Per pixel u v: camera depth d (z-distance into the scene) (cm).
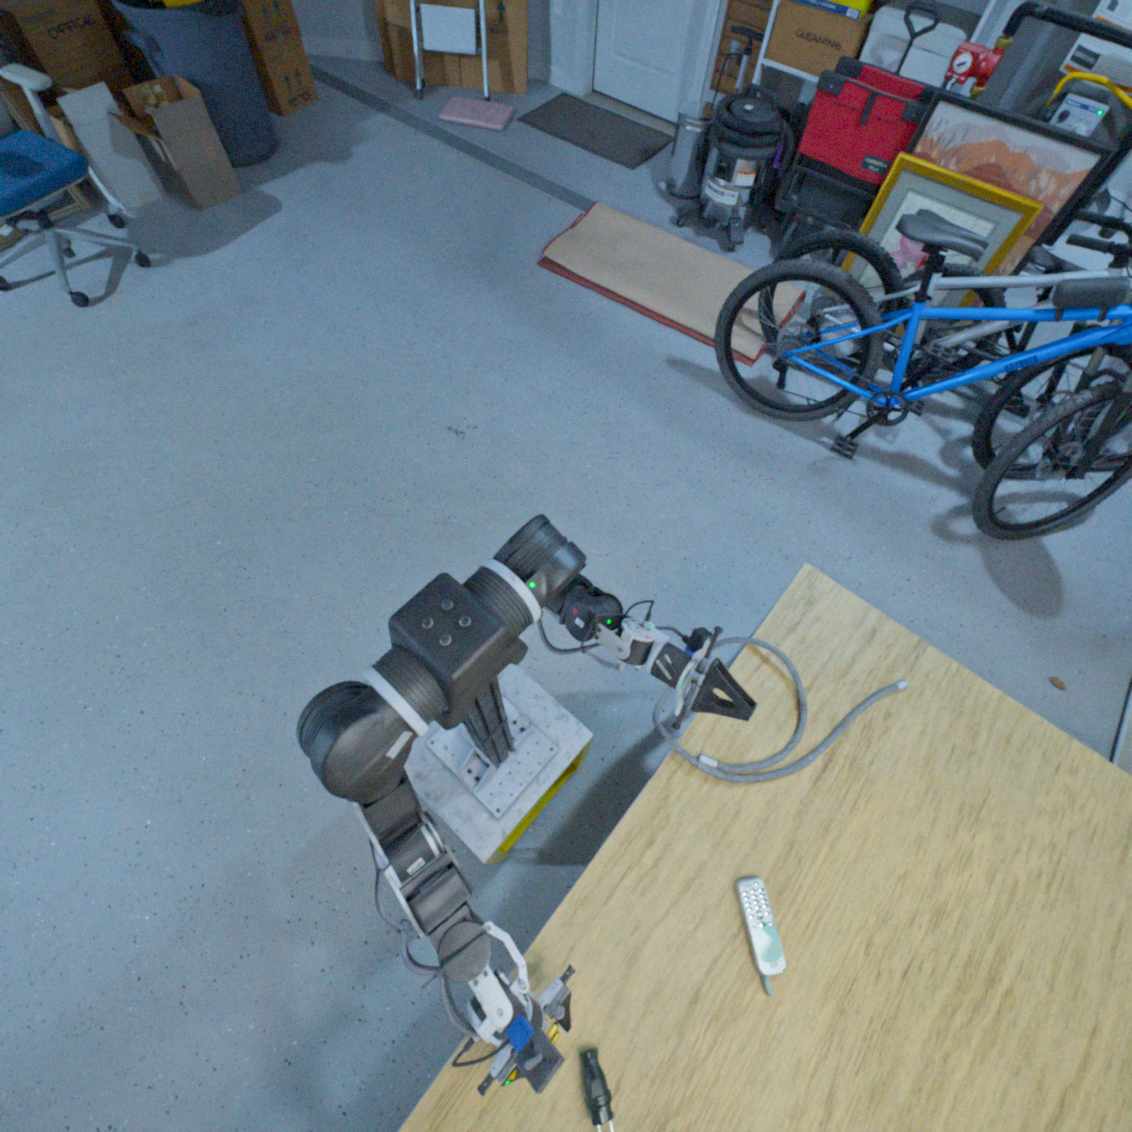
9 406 234.9
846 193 273.0
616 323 275.0
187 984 144.3
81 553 203.0
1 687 178.9
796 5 261.1
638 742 178.4
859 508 226.4
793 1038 85.0
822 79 245.0
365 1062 138.2
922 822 100.5
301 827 162.8
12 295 267.9
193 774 168.6
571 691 185.6
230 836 161.0
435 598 64.6
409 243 300.0
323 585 200.7
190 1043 138.7
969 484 234.6
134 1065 136.4
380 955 148.8
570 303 281.0
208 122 285.5
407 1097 135.4
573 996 86.4
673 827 98.6
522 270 292.4
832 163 264.2
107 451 225.6
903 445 243.8
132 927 149.7
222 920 151.2
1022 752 107.2
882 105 239.1
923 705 111.0
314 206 313.2
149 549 204.9
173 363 250.7
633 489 226.5
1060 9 192.4
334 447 231.1
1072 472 196.5
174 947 147.9
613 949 89.5
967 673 114.6
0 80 257.5
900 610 204.7
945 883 95.9
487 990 67.4
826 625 118.7
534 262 296.1
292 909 153.0
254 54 334.5
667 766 103.6
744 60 300.0
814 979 88.6
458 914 69.8
